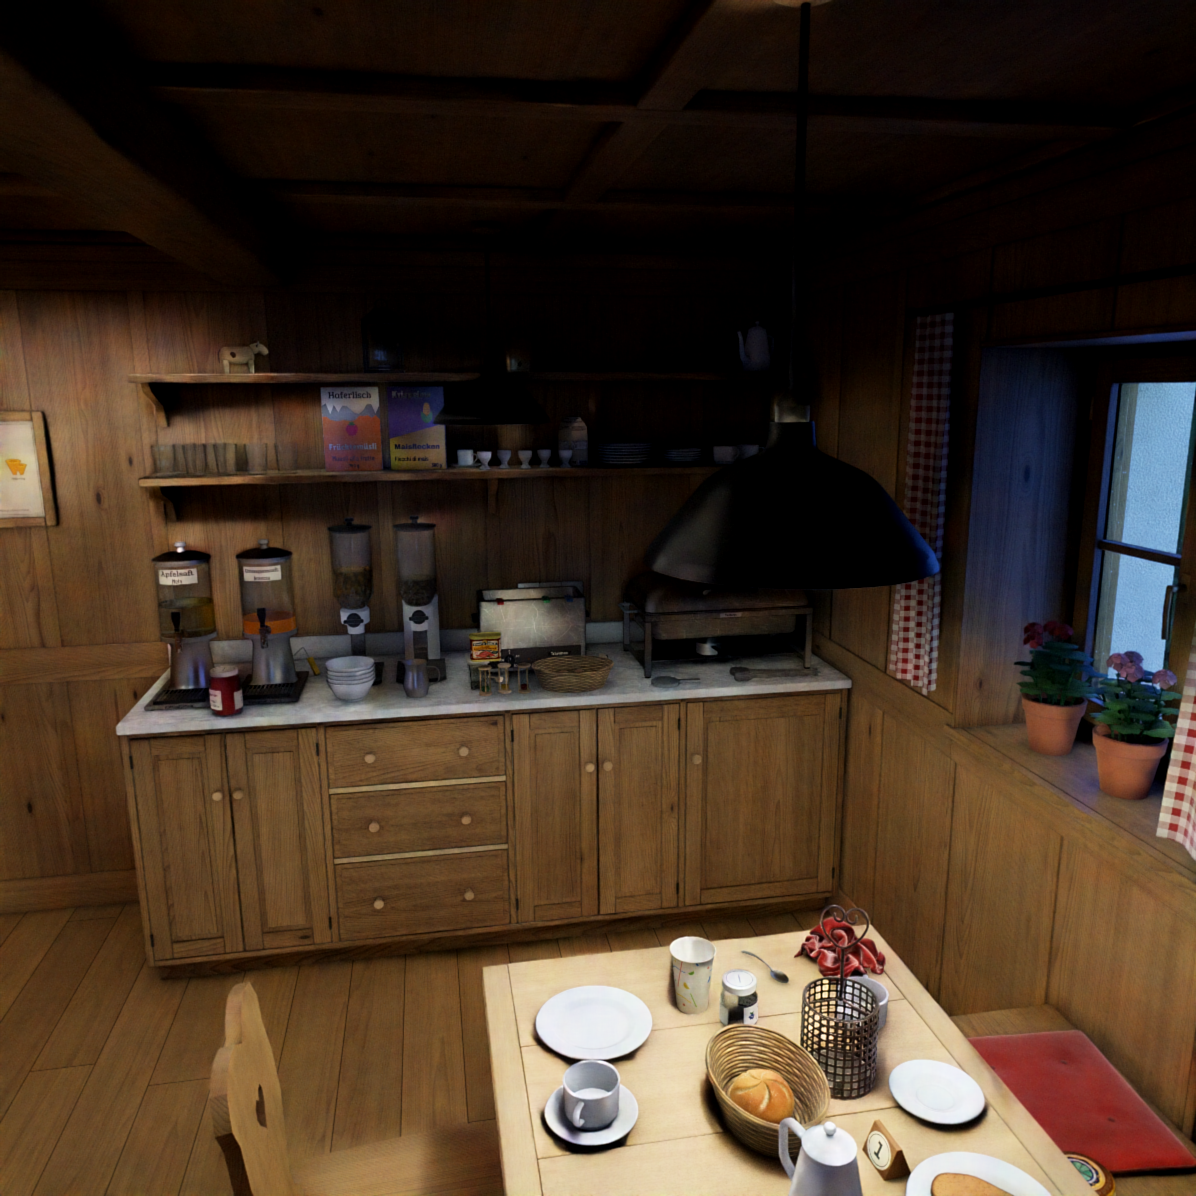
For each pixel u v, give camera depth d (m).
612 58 1.535
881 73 1.618
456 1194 1.720
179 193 1.791
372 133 1.970
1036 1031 2.142
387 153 2.136
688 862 3.295
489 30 1.412
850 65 1.577
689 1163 1.397
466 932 3.201
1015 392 2.442
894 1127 1.462
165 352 3.260
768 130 1.970
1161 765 2.347
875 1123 1.411
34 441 3.229
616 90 1.677
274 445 3.377
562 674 3.070
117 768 3.514
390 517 3.499
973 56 1.538
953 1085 1.532
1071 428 2.490
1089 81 1.669
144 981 3.130
